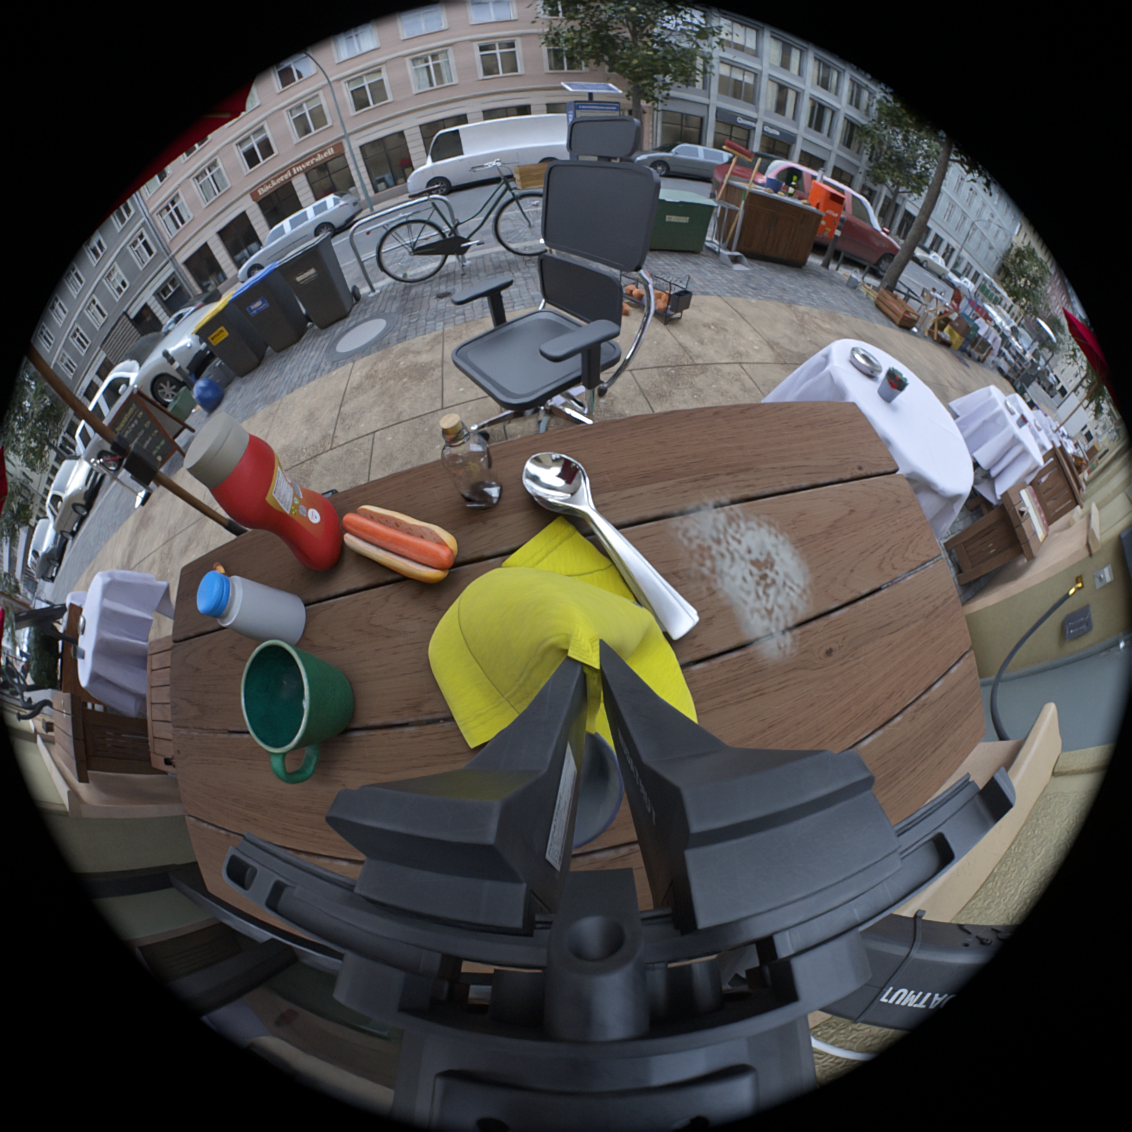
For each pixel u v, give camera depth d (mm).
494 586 196
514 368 1056
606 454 326
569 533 292
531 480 276
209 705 249
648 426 337
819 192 1519
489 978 325
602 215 682
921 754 189
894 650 234
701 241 2279
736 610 264
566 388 1015
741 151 1351
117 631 650
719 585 273
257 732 176
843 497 297
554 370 1038
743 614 262
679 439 329
